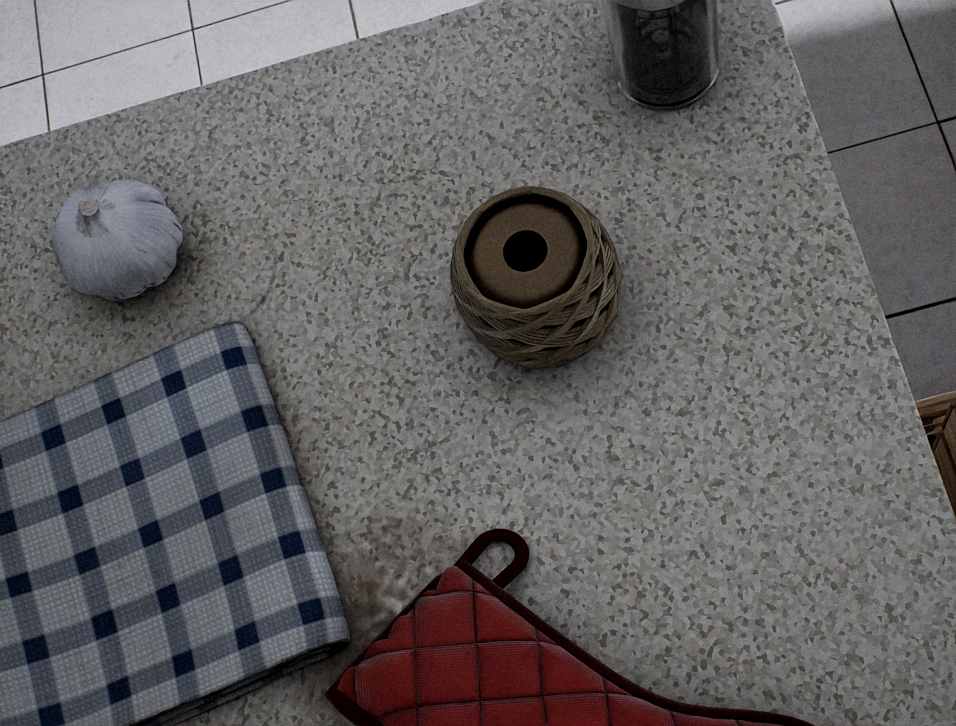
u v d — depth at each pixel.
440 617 0.537
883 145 1.530
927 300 1.463
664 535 0.562
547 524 0.572
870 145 1.532
